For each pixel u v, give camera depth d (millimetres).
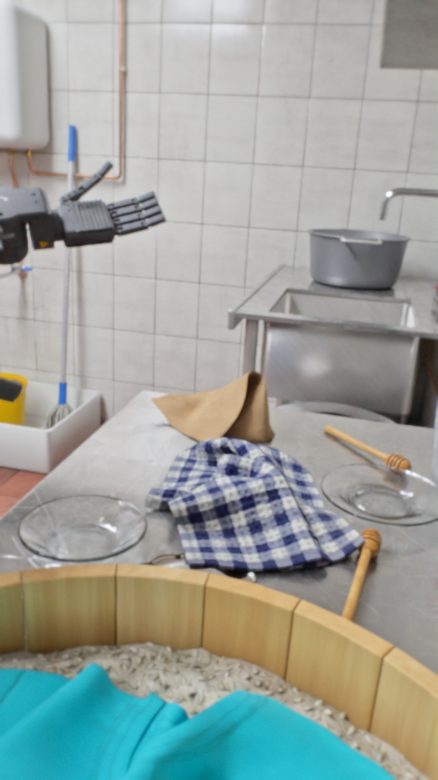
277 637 369
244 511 620
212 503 621
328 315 2049
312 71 2337
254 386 862
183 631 391
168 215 2637
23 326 2969
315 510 645
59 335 2939
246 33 2348
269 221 2547
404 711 322
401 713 324
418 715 315
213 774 292
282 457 749
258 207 2540
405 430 912
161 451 797
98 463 755
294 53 2331
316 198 2476
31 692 341
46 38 2525
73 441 2706
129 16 2425
